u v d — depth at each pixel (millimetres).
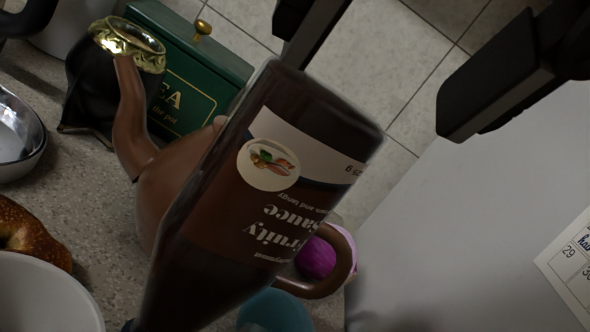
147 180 380
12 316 234
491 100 128
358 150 241
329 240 403
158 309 279
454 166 542
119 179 464
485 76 133
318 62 660
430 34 636
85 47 432
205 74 546
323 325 478
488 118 133
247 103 235
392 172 710
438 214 507
